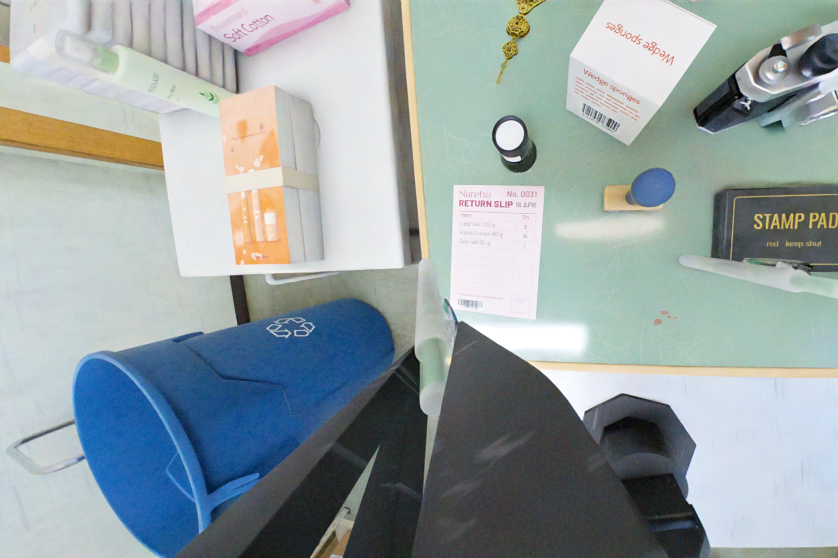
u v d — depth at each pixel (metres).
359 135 0.294
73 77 0.263
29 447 0.738
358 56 0.285
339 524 1.370
